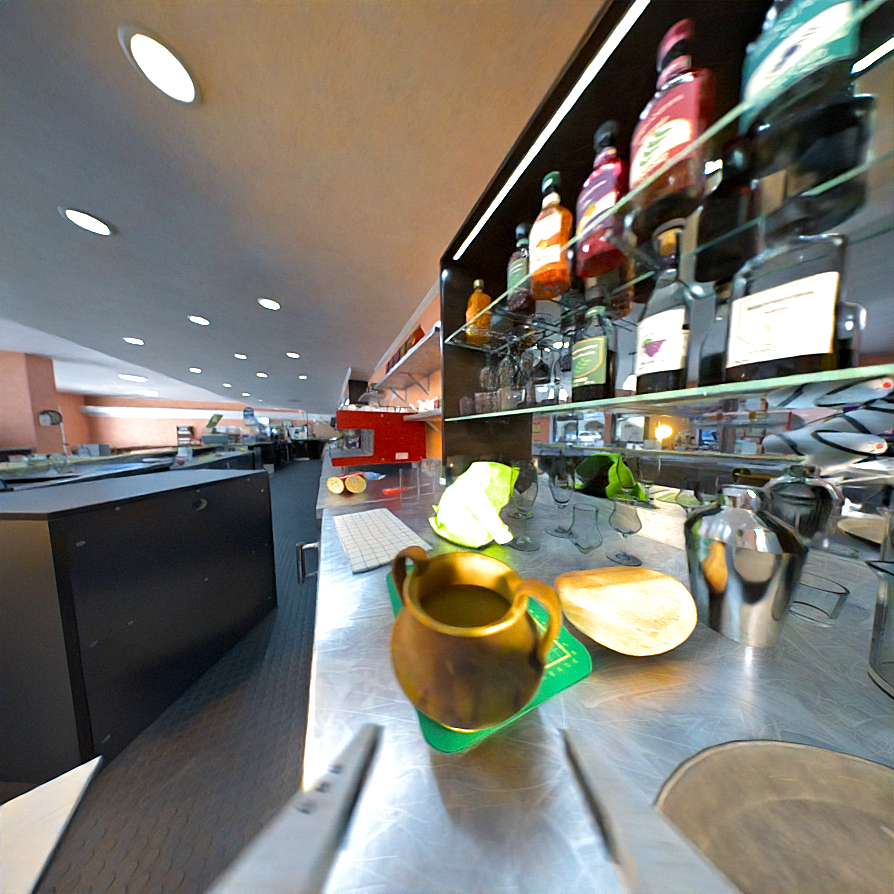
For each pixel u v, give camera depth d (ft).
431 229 3.157
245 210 2.875
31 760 1.930
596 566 1.271
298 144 2.222
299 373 10.664
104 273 3.985
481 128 2.112
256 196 2.706
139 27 1.573
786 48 0.804
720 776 0.469
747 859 0.393
